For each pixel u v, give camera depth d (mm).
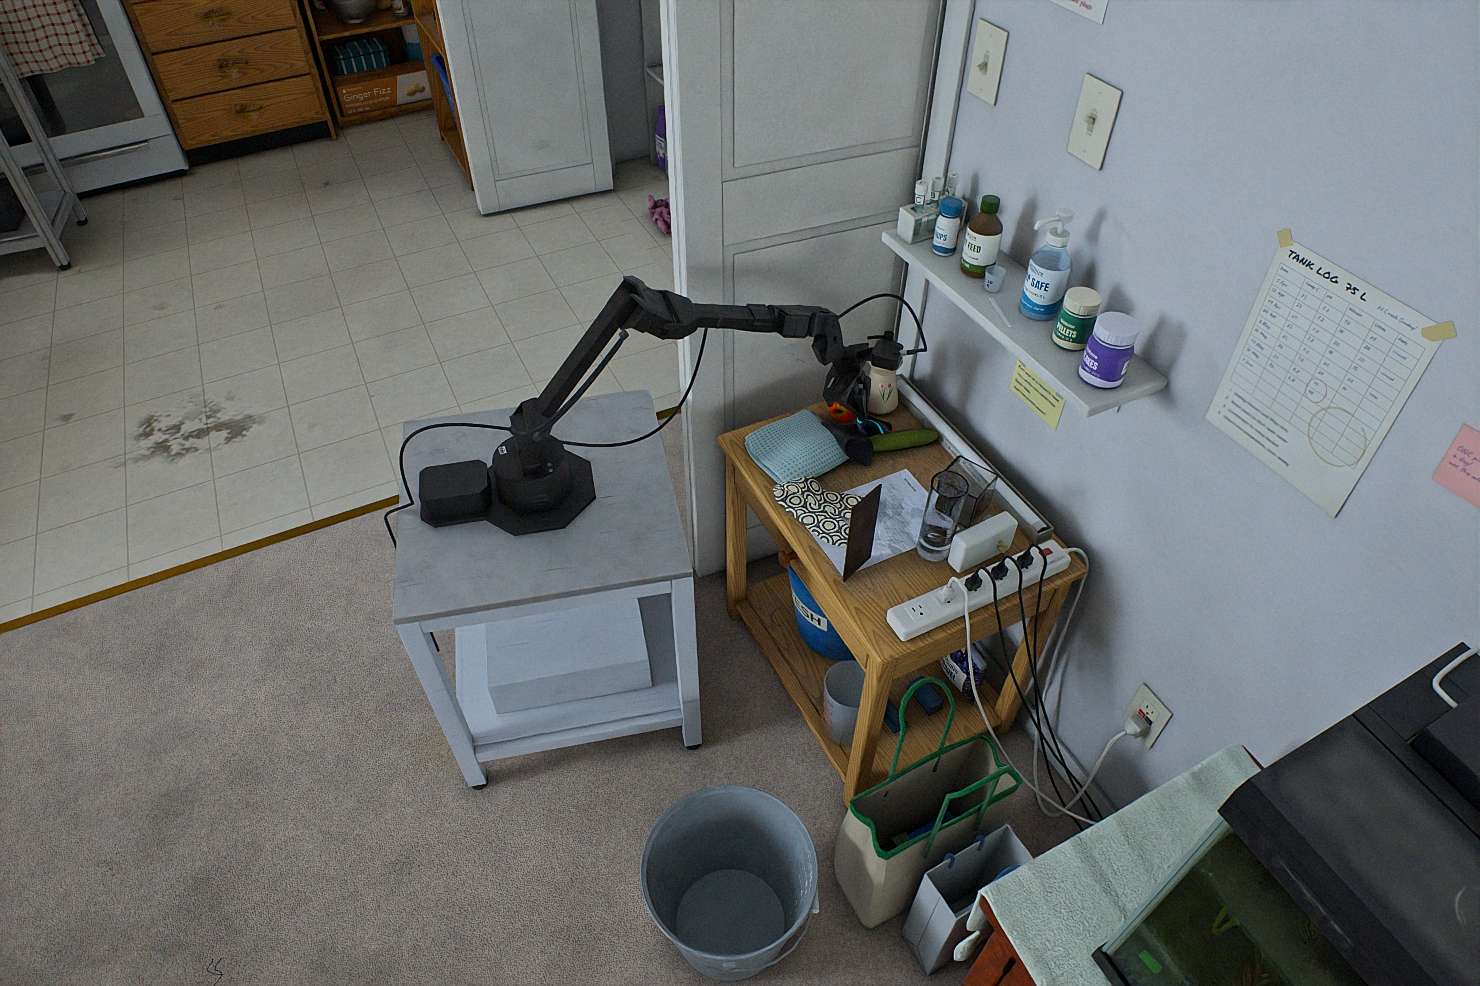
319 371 2777
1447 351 919
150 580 2197
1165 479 1351
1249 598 1274
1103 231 1304
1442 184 870
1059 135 1319
